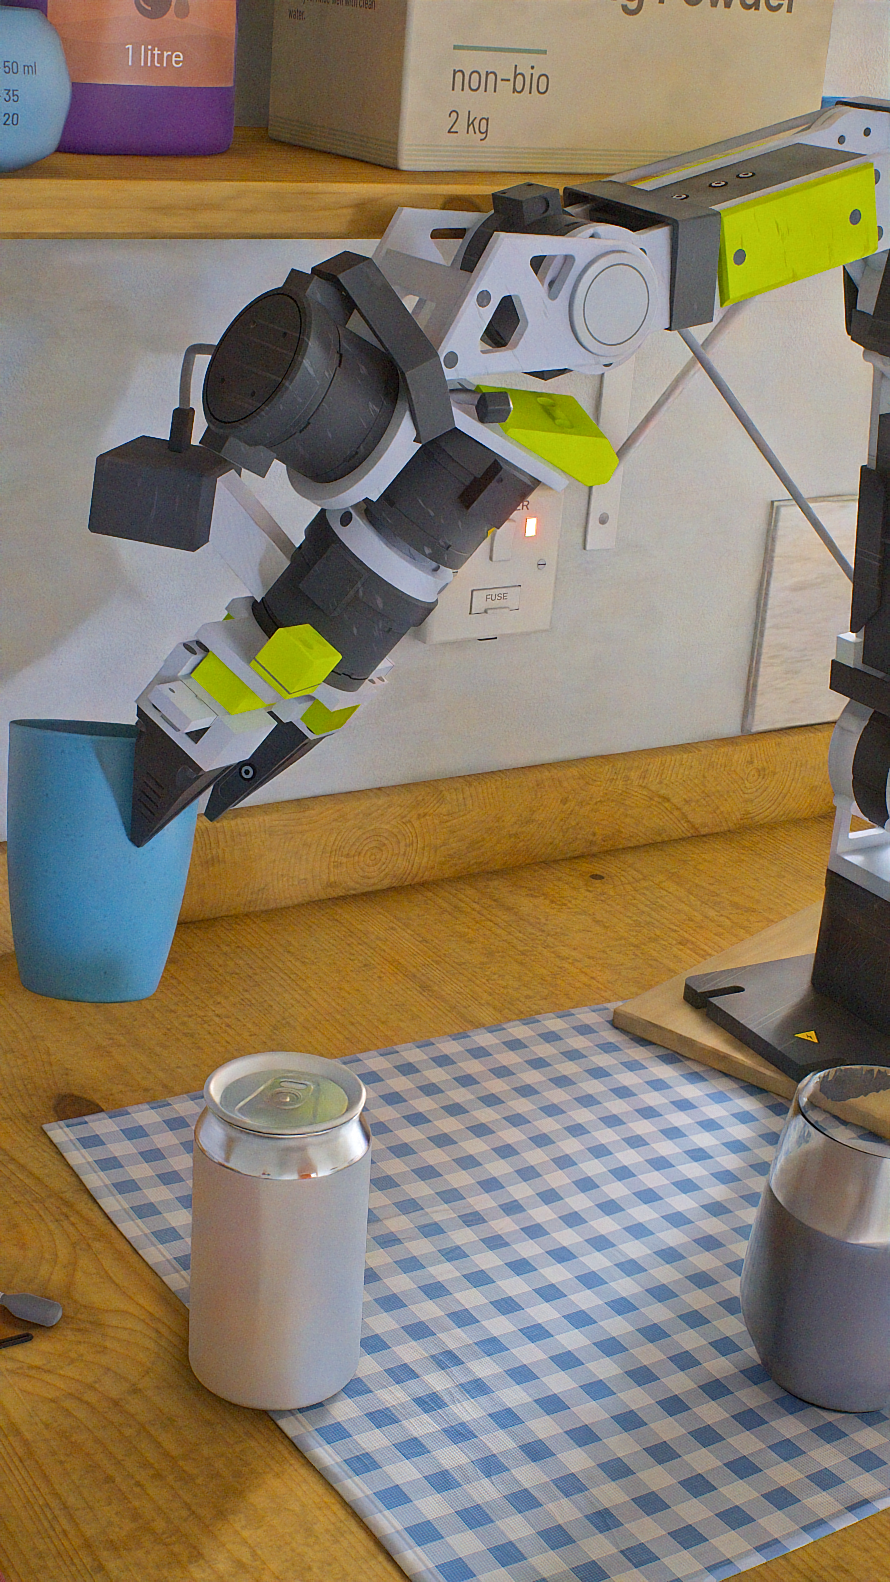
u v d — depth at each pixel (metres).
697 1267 0.959
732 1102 1.100
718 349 1.329
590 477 0.906
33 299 1.095
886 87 1.326
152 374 1.142
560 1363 0.886
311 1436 0.830
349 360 0.832
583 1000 1.196
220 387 0.847
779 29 1.043
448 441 0.868
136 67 0.924
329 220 0.897
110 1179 0.988
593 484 0.909
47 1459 0.808
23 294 1.091
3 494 1.122
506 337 0.898
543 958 1.242
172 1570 0.758
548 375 0.915
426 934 1.260
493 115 0.979
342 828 1.280
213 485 0.898
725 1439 0.848
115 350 1.127
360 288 0.833
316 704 0.919
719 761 1.417
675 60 1.019
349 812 1.278
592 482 0.908
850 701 1.119
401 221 0.888
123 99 0.926
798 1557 0.789
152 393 1.146
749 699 1.436
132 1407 0.840
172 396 1.153
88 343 1.118
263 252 1.151
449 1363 0.880
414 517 0.880
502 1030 1.153
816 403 1.384
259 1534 0.779
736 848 1.419
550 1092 1.096
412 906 1.295
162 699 0.843
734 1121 1.082
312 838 1.271
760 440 1.037
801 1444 0.849
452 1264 0.947
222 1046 1.116
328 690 0.907
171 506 0.889
